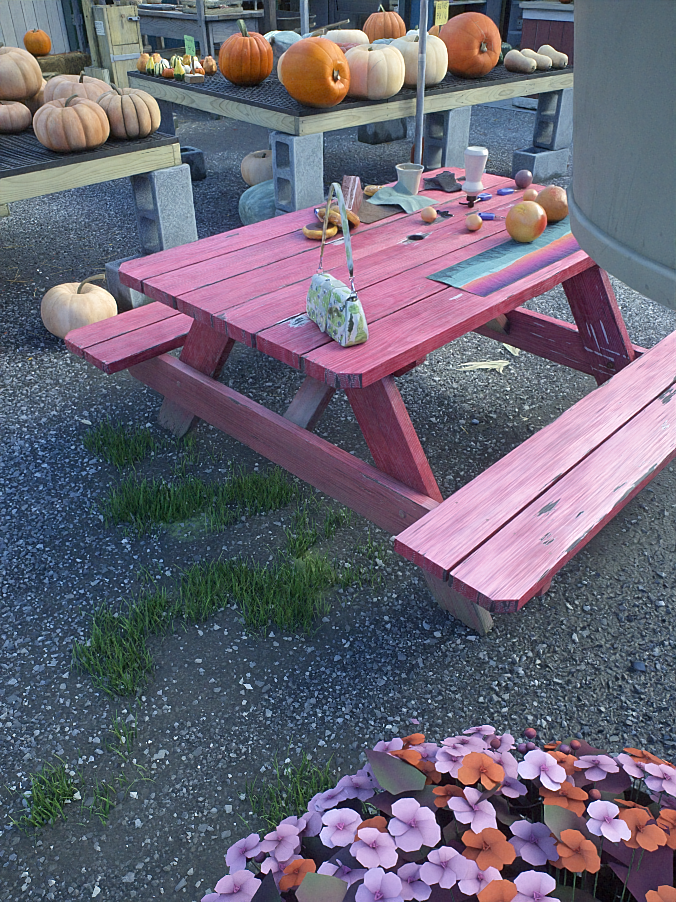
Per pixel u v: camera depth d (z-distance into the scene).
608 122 0.220
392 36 4.926
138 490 2.215
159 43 7.914
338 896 0.742
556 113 4.978
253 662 1.726
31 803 1.446
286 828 0.860
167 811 1.432
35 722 1.596
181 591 1.904
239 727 1.586
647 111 0.200
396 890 0.721
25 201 4.796
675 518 2.159
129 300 3.298
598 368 2.387
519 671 1.700
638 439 1.828
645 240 0.219
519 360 2.975
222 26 6.620
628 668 1.714
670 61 0.187
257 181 4.923
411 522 1.728
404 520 1.744
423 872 0.743
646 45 0.193
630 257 0.224
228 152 5.924
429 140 4.478
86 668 1.715
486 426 2.570
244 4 12.238
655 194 0.208
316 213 2.223
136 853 1.366
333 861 0.786
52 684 1.678
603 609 1.865
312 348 1.510
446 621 1.821
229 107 4.038
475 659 1.735
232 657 1.741
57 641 1.781
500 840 0.770
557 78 4.779
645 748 1.542
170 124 4.894
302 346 1.516
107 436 2.494
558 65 4.798
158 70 4.526
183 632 1.804
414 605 1.877
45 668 1.715
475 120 6.969
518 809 0.895
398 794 0.885
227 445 2.474
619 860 0.782
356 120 3.866
